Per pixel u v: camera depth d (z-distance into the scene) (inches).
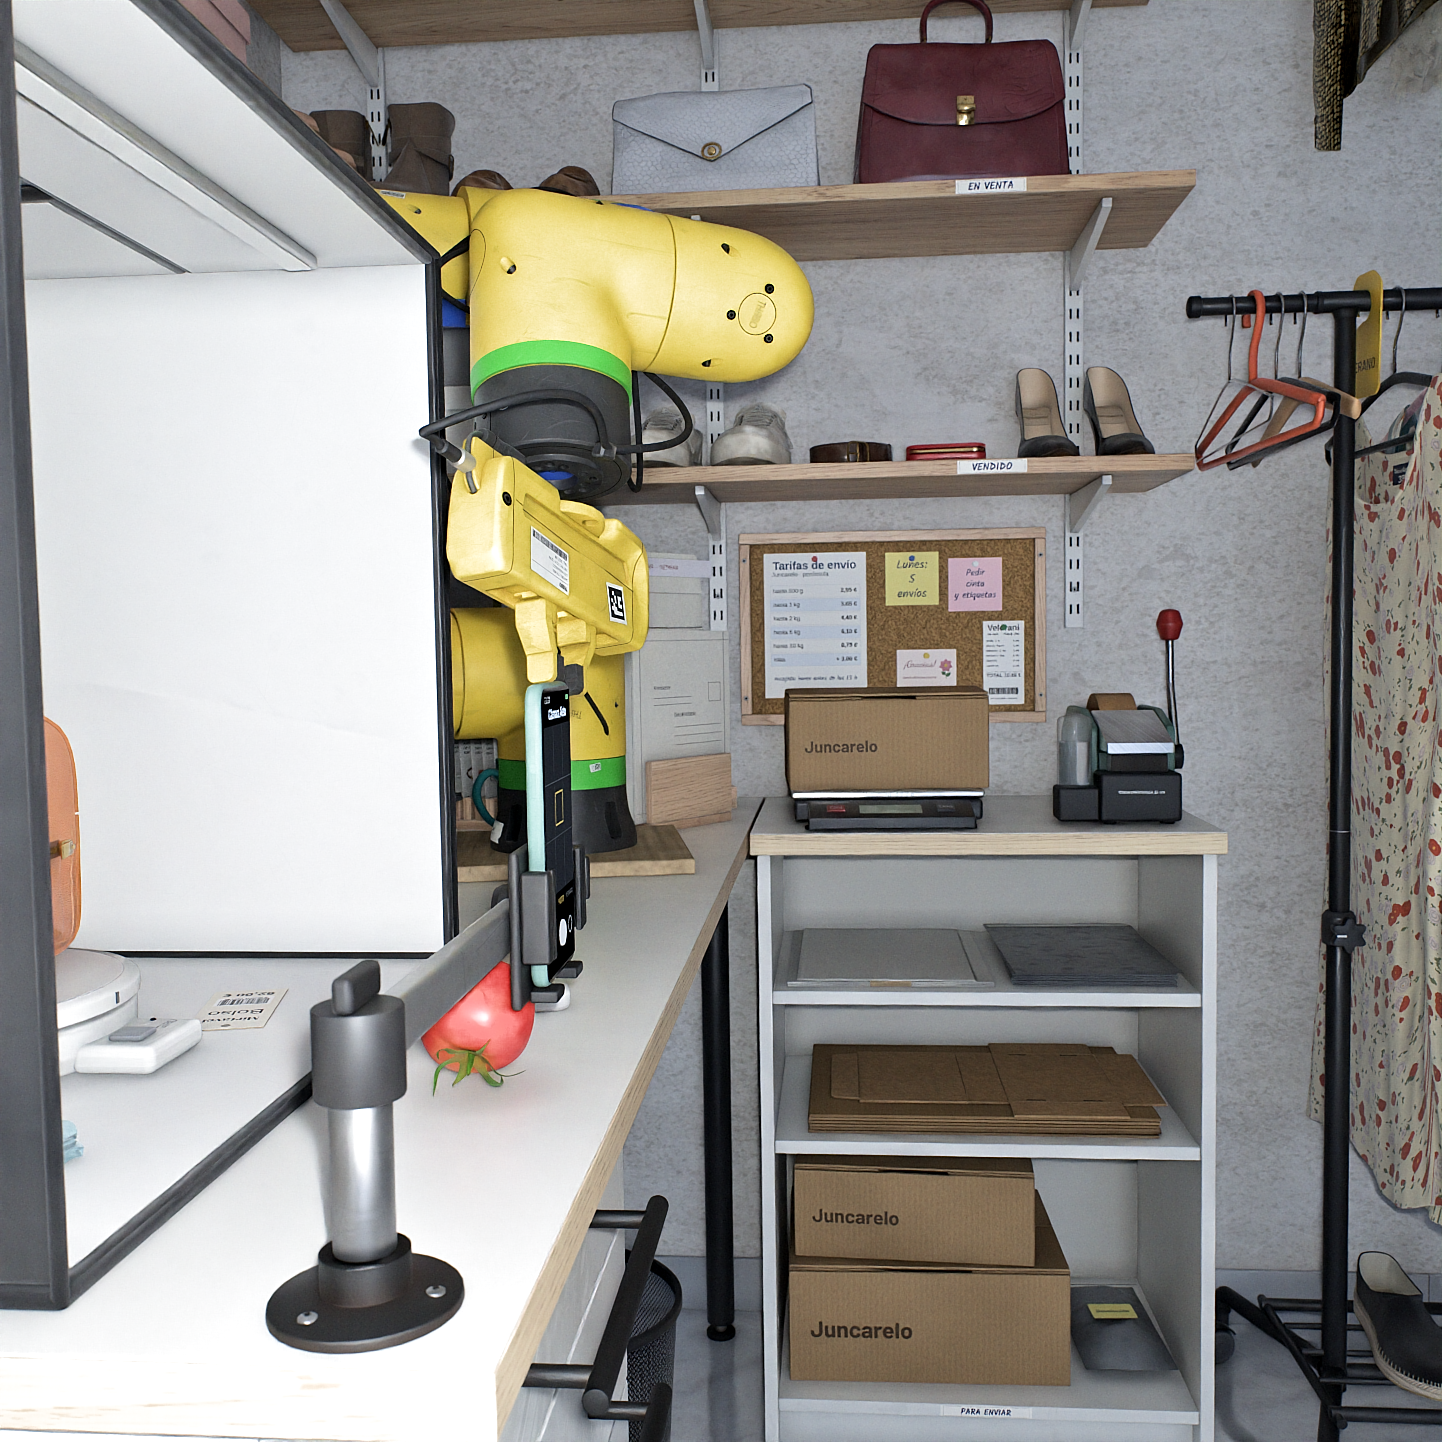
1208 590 77.03
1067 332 76.38
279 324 37.56
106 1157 23.70
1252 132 75.37
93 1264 19.85
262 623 38.10
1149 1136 65.40
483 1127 25.90
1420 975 62.26
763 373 37.39
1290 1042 78.13
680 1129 81.53
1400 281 75.16
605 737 55.71
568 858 28.86
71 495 38.36
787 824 67.37
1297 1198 78.63
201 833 38.62
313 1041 18.43
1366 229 75.15
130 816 38.77
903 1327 67.71
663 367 36.64
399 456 37.49
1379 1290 70.99
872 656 78.44
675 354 36.10
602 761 55.68
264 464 37.83
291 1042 30.40
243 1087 27.34
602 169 78.55
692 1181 81.66
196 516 38.08
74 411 38.21
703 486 69.25
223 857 38.61
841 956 71.05
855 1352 67.95
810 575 78.45
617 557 35.93
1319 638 76.66
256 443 37.81
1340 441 64.11
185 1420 17.66
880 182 68.46
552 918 26.42
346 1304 18.38
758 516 78.96
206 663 38.31
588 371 33.37
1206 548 76.90
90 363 38.09
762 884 65.03
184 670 38.38
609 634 35.24
